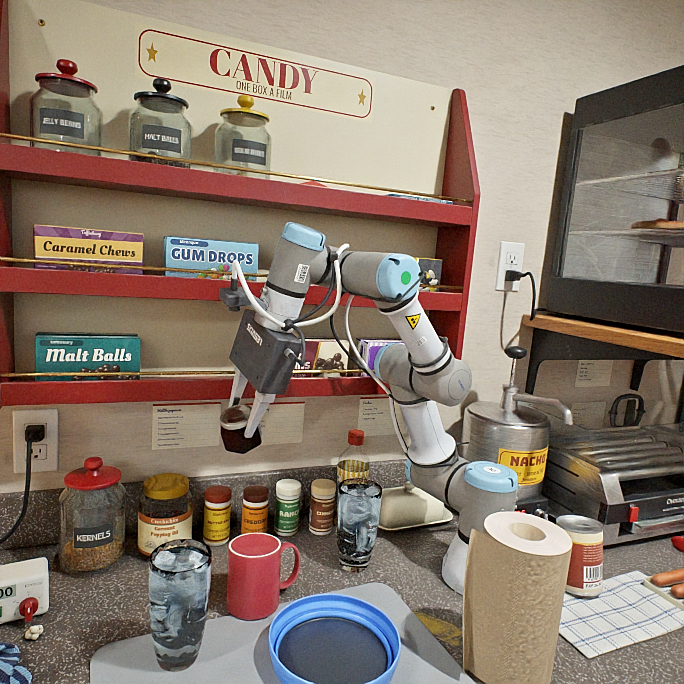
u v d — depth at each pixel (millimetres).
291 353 743
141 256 837
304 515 1112
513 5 1122
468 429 1138
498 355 1271
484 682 700
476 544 700
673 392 1546
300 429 1102
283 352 752
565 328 1149
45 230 777
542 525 726
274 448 1088
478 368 1255
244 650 717
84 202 869
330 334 1081
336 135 1013
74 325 896
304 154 996
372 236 1079
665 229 996
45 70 818
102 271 818
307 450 1118
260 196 862
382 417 1175
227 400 1032
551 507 1170
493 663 688
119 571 874
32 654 686
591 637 799
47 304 875
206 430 1025
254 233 985
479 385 1265
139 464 988
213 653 707
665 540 1129
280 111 965
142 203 903
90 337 832
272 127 964
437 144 1099
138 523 913
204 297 856
